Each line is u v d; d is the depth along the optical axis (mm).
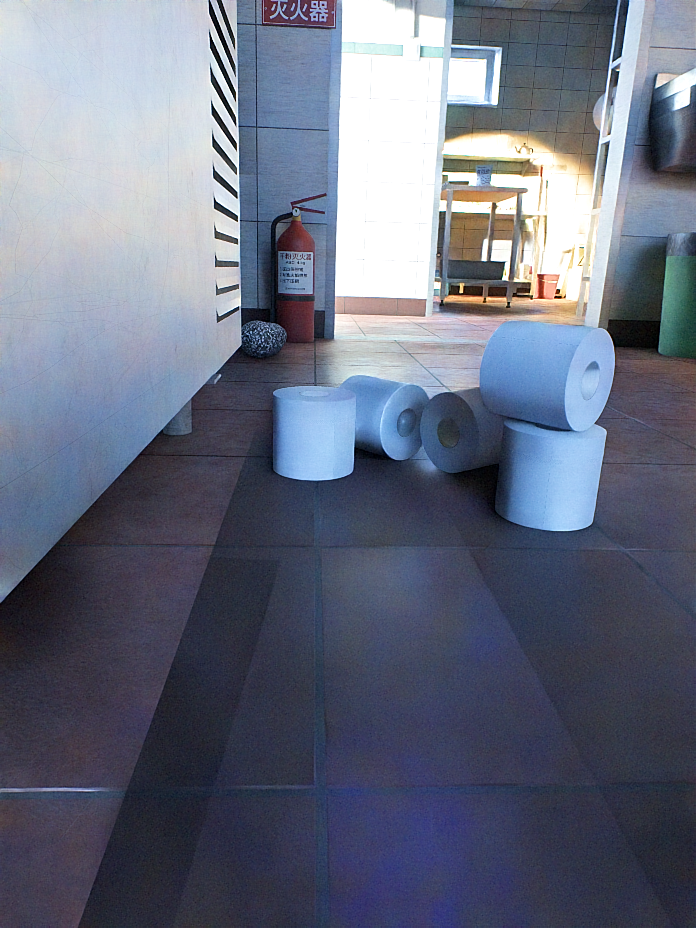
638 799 331
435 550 617
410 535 650
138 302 406
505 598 531
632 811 324
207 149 654
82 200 305
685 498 789
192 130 573
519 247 7109
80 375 306
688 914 272
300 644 456
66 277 287
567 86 6714
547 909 272
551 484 661
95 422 329
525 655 453
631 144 2255
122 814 311
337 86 2157
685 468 915
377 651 451
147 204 423
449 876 285
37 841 296
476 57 6666
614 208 2320
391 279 3627
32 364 254
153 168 437
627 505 758
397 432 882
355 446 930
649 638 479
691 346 2168
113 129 350
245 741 362
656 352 2328
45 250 264
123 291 373
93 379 325
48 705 386
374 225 3538
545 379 639
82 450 311
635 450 1001
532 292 6636
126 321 380
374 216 3524
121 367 372
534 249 7180
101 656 435
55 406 277
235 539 626
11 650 438
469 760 354
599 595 541
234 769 342
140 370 413
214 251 737
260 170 2224
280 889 277
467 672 431
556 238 7157
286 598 519
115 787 328
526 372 653
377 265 3601
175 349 518
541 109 6766
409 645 460
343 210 3507
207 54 644
